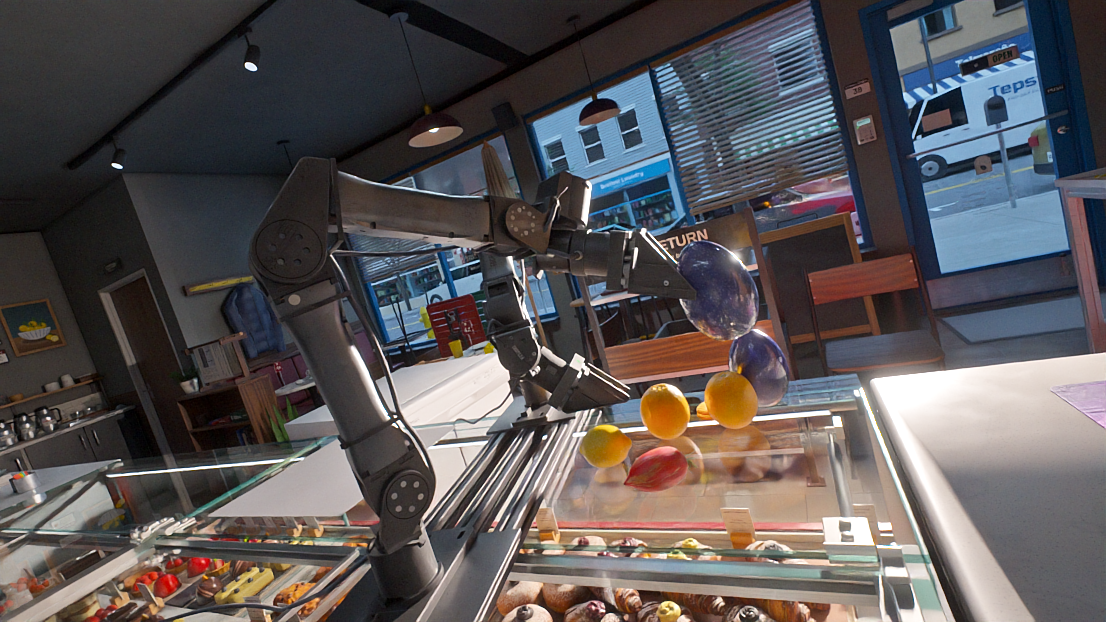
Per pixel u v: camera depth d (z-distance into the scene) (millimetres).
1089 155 2932
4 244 4538
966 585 398
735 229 1906
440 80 4019
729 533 906
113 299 4592
